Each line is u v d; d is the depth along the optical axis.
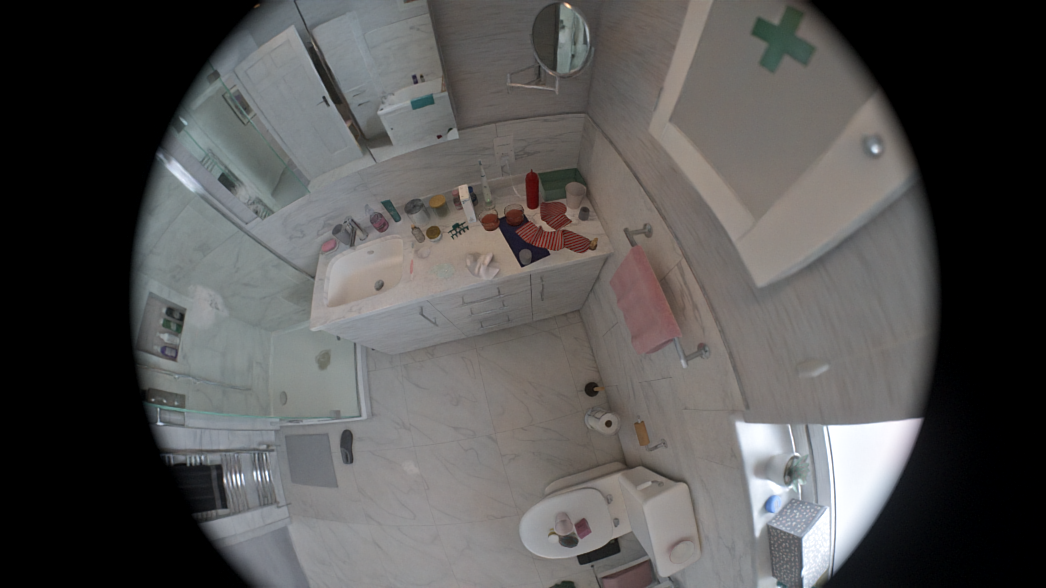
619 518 0.923
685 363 0.538
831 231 0.133
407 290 0.908
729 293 0.451
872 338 0.147
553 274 1.069
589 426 1.467
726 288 0.457
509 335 1.714
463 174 0.986
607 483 1.003
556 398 1.551
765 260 0.229
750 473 0.379
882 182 0.066
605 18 0.453
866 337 0.158
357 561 0.977
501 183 1.081
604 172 0.858
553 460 1.395
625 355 1.113
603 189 0.912
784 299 0.311
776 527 0.277
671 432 0.779
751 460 0.391
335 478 1.244
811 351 0.260
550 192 1.019
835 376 0.210
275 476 1.120
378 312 0.900
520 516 1.242
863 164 0.078
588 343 1.690
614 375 1.326
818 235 0.149
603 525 0.876
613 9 0.402
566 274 1.103
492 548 1.140
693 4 0.145
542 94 0.733
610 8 0.409
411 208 0.930
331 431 1.396
